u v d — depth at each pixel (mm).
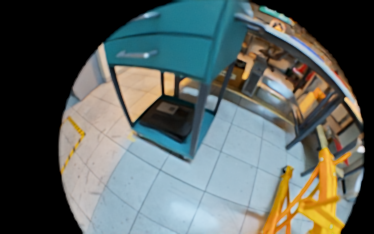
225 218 621
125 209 506
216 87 1238
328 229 204
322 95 910
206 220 596
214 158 800
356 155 793
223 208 650
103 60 711
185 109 745
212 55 191
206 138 863
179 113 719
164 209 576
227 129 948
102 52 617
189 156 614
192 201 636
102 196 487
